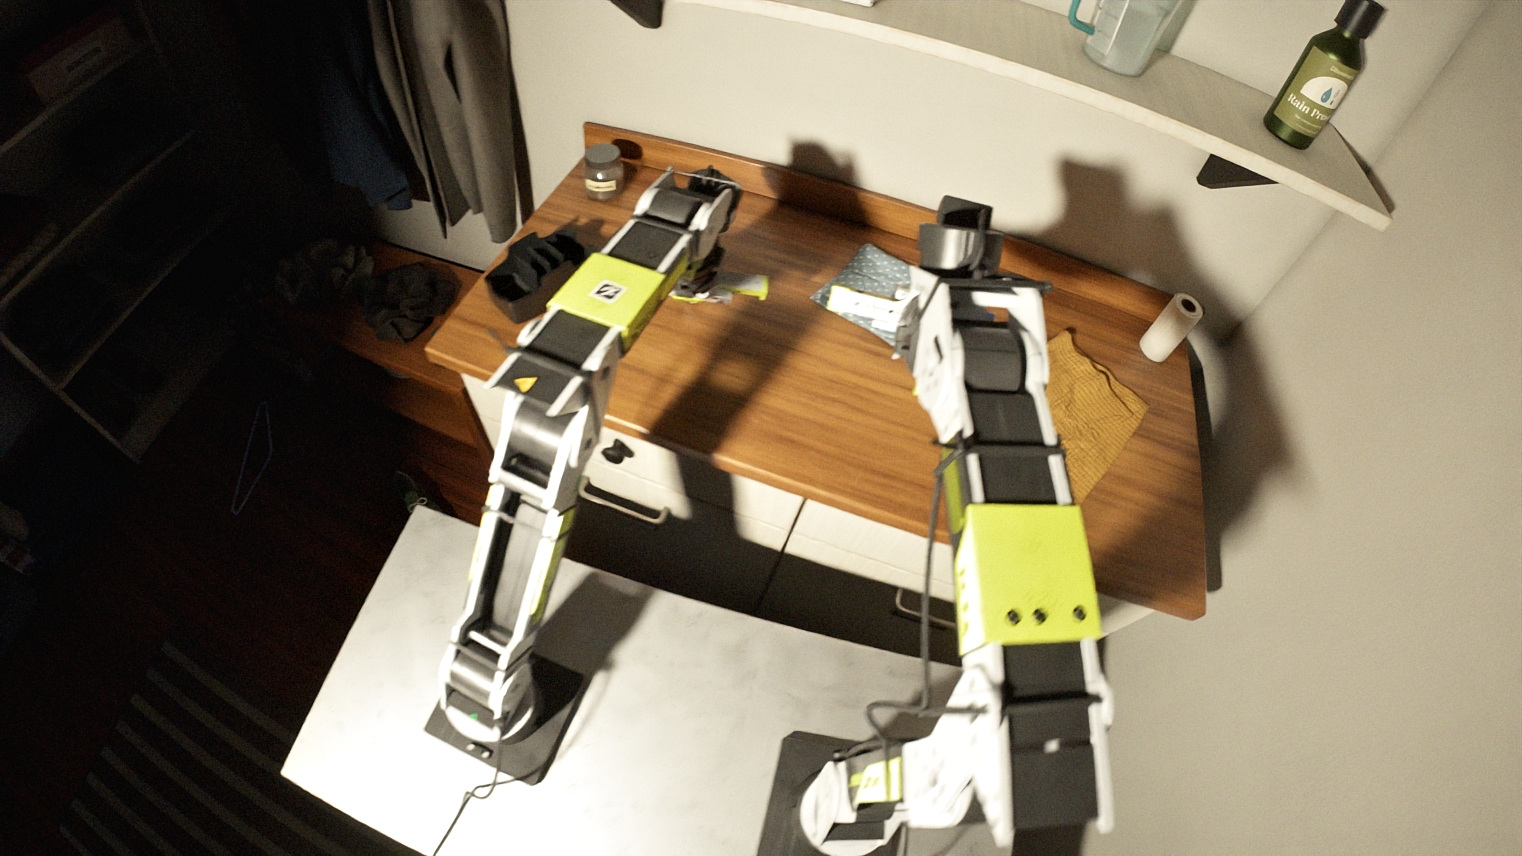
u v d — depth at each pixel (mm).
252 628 1396
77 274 1463
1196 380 902
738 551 1029
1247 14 515
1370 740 351
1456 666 295
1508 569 276
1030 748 280
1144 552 650
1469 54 376
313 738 631
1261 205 662
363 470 1684
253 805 1130
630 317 514
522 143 1166
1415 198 459
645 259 569
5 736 1125
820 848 509
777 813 585
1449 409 378
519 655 559
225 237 1991
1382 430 464
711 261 688
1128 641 848
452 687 586
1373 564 427
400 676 685
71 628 1338
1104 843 660
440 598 746
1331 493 520
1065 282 897
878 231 982
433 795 603
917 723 649
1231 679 579
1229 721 550
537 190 1250
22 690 1210
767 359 831
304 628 1408
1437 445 384
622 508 997
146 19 1252
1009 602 283
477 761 630
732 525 958
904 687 676
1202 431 843
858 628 1110
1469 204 380
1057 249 879
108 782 1106
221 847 1061
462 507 1628
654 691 683
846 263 937
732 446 755
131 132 1405
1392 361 469
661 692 683
